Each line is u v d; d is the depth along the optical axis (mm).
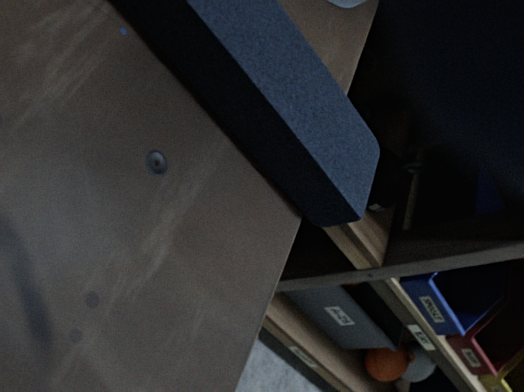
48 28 166
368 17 359
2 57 152
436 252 941
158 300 179
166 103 201
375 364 1507
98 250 166
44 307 147
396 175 957
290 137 216
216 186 212
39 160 156
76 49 174
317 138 226
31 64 159
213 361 191
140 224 181
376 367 1506
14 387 133
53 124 162
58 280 152
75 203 163
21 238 146
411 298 1065
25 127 154
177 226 193
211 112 219
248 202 224
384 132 1130
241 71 199
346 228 952
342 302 1315
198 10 186
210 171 211
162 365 174
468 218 946
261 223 228
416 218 1146
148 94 195
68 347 149
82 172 167
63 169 162
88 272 161
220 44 193
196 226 200
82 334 154
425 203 1162
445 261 926
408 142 1216
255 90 204
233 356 199
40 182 155
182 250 192
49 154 159
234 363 199
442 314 1069
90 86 176
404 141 1200
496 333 1302
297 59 228
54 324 148
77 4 177
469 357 1196
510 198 1367
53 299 150
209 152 213
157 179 190
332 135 235
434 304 1052
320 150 225
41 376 140
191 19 188
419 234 1000
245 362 203
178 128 203
